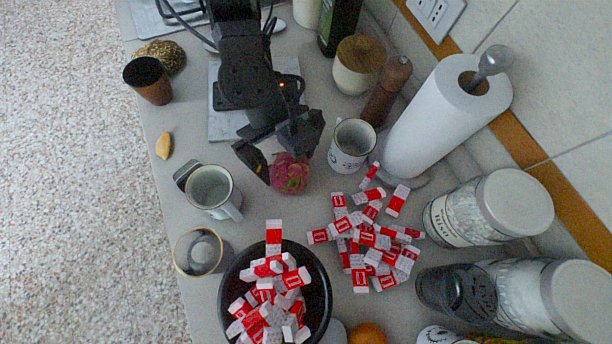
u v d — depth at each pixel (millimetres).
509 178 355
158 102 559
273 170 450
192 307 438
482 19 397
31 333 1175
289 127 318
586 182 346
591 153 330
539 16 330
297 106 398
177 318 1213
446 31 452
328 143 558
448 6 431
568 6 302
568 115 338
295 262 399
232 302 374
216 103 562
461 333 436
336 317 439
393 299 451
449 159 538
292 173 427
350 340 399
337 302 447
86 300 1229
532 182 354
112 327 1193
